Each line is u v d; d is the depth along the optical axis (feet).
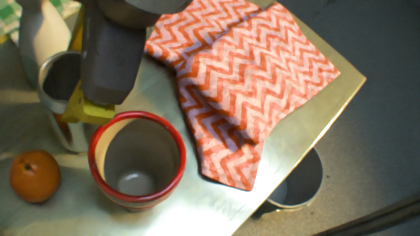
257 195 1.304
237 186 1.291
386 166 5.064
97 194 1.179
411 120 5.662
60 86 1.152
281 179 1.356
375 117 5.478
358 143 5.147
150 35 1.555
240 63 1.452
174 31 1.560
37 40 1.084
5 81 1.295
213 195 1.270
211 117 1.388
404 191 4.919
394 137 5.377
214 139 1.326
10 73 1.318
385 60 6.239
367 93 5.690
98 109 0.752
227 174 1.297
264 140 1.422
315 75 1.631
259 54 1.507
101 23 0.679
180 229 1.186
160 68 1.481
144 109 1.376
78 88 0.784
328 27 6.264
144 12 0.676
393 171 5.050
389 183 4.928
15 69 1.332
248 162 1.345
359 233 2.532
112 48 0.685
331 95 1.613
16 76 1.318
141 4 0.616
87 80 0.693
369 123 5.386
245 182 1.305
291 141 1.446
